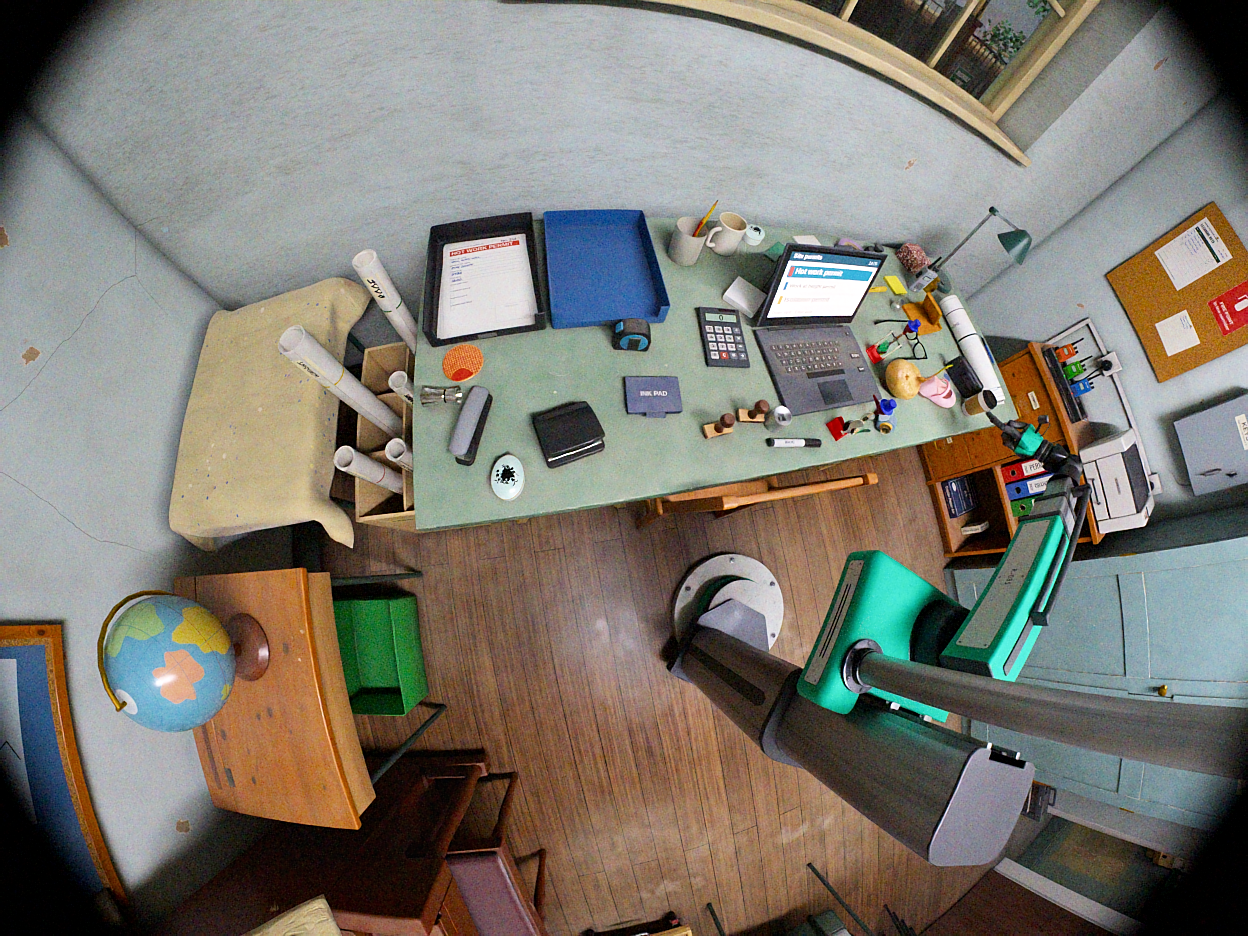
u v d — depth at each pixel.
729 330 0.795
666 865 0.982
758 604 1.246
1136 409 0.742
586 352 0.740
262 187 0.500
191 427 0.587
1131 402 0.761
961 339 0.957
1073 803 0.680
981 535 1.590
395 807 0.680
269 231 0.609
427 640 1.159
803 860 1.021
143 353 0.462
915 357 0.911
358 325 1.069
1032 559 0.405
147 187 0.322
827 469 1.616
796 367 0.793
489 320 0.721
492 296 0.740
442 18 0.350
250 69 0.274
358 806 0.473
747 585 1.262
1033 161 0.631
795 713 0.565
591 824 1.018
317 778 0.444
